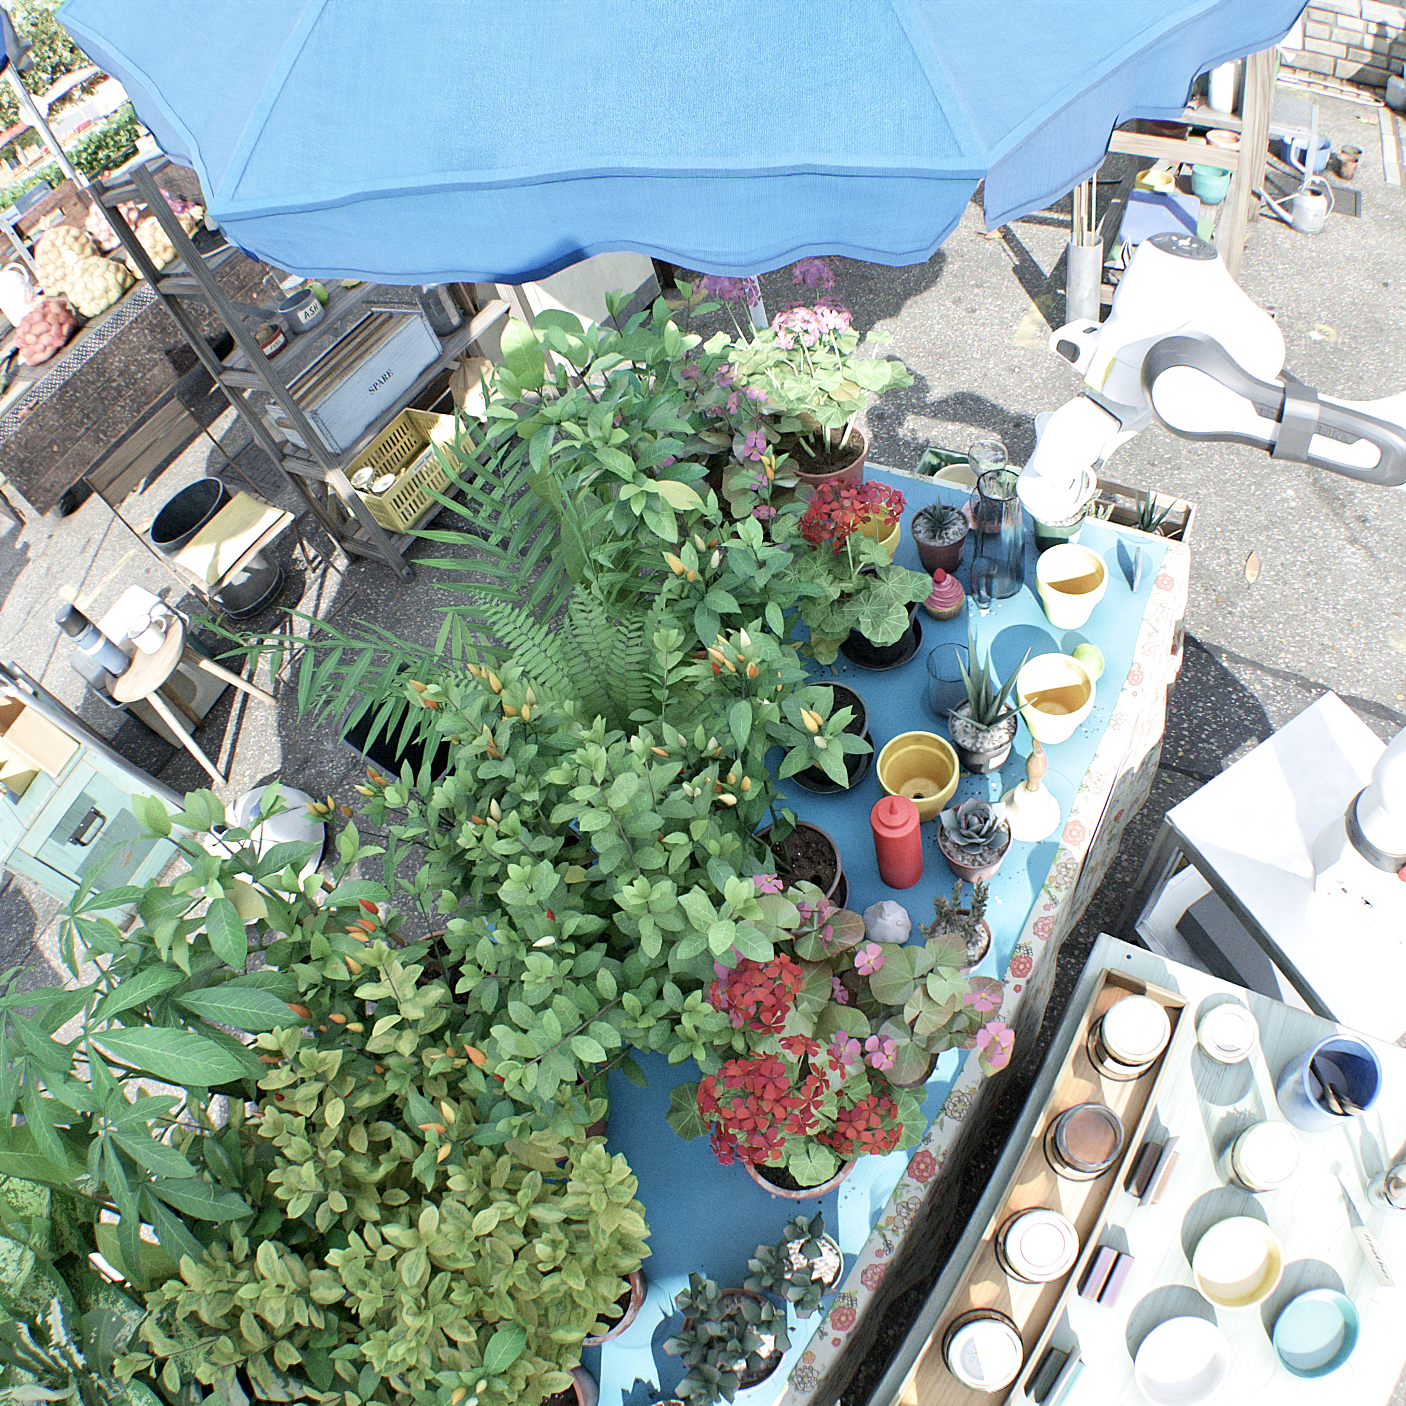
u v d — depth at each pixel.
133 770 1.864
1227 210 2.750
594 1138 0.762
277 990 0.695
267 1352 0.638
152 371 3.304
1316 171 3.218
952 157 0.612
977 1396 0.676
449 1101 0.753
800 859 1.057
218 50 0.699
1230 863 1.185
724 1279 0.888
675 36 0.642
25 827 1.924
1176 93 0.737
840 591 1.167
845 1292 0.854
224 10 0.694
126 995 0.616
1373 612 1.961
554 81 0.664
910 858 1.040
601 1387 0.837
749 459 1.159
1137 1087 0.809
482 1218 0.631
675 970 0.688
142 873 2.288
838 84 0.624
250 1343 0.616
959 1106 0.946
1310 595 2.036
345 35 0.641
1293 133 2.804
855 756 1.166
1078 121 0.669
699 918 0.699
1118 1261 0.705
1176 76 0.715
